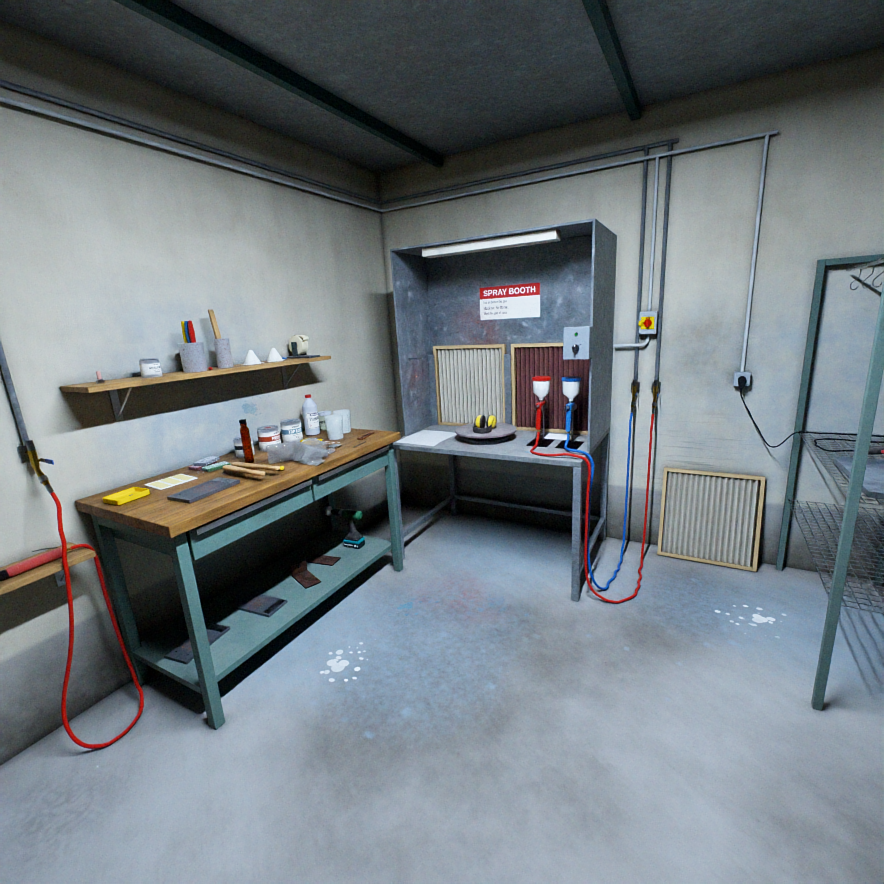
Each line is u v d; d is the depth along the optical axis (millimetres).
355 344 3315
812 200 2292
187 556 1671
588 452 2474
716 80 2290
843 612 2313
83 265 1842
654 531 3058
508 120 2620
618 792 1507
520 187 2937
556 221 2884
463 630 2336
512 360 2950
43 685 1827
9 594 1714
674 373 2773
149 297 2068
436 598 2619
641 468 3000
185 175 2169
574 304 2723
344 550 2859
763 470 2674
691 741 1670
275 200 2623
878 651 2046
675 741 1674
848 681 1894
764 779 1523
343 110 2280
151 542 1800
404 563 3021
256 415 2616
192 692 2030
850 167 2199
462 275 3014
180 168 2146
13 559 1717
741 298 2526
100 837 1458
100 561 1973
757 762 1581
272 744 1753
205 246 2280
